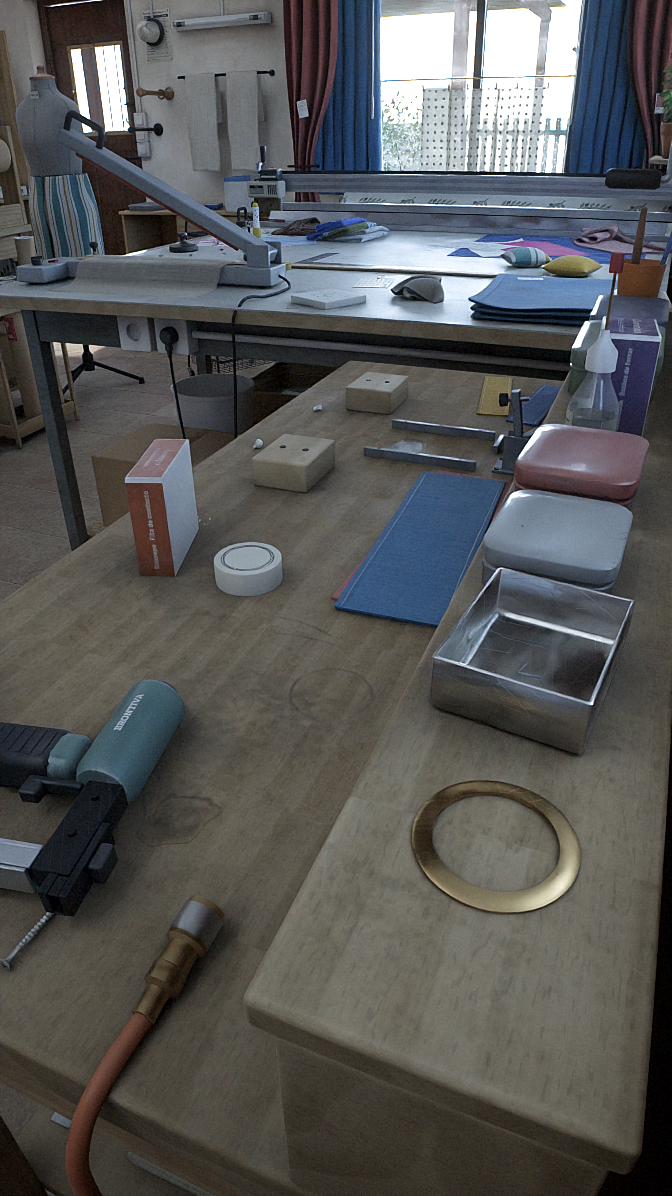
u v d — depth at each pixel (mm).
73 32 4917
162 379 4224
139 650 620
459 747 324
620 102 3703
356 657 607
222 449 1004
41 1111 825
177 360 4570
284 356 1630
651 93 3573
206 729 537
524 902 256
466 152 4250
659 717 338
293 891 421
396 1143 243
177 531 722
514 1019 224
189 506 763
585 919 252
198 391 2533
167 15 4483
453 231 2563
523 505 457
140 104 4818
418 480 893
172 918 407
